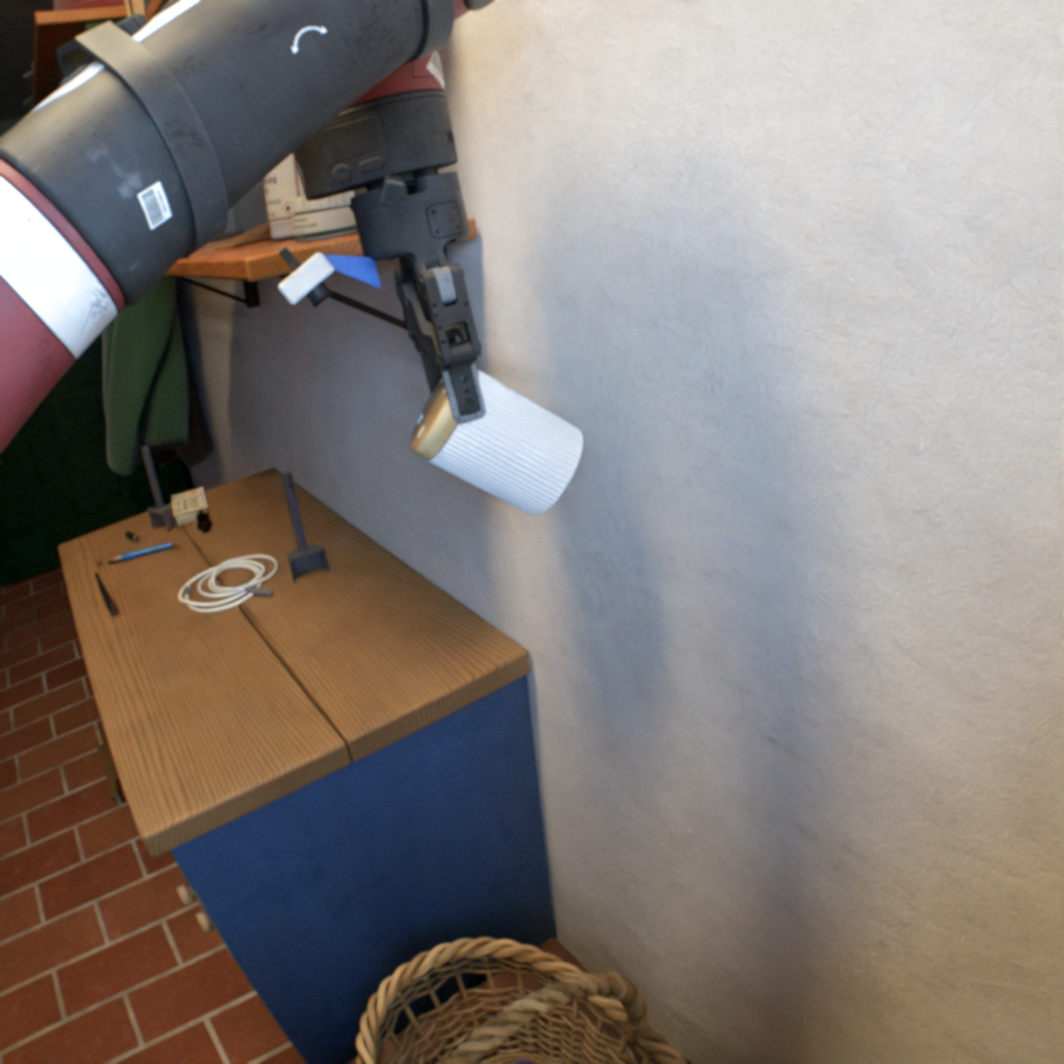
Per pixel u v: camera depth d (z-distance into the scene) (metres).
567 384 0.645
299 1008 0.825
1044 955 0.407
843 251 0.395
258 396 1.420
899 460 0.415
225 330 1.486
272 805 0.711
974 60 0.283
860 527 0.454
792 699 0.552
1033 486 0.348
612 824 0.846
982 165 0.306
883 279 0.381
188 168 0.237
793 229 0.416
